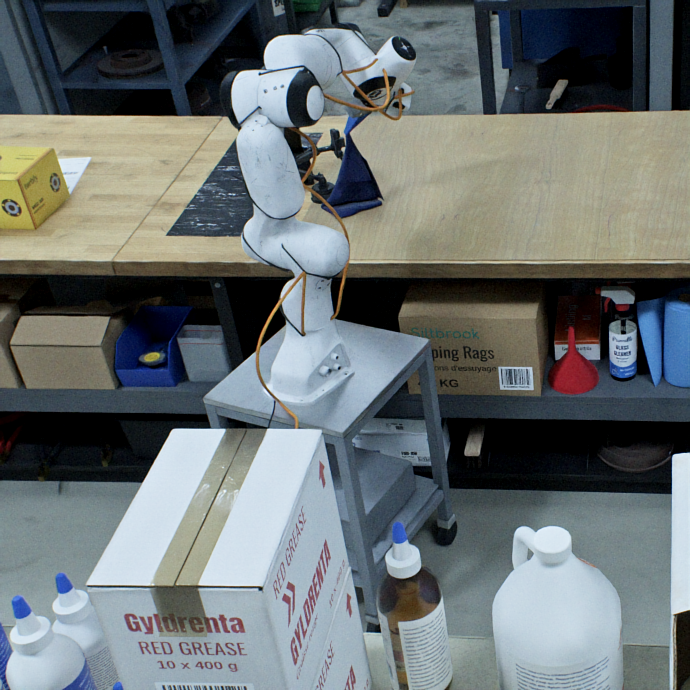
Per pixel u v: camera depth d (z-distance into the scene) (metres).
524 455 3.462
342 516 2.935
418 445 3.409
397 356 2.866
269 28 6.170
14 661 1.425
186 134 3.710
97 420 3.731
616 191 3.218
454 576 3.191
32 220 3.225
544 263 2.936
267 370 2.852
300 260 2.595
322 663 1.377
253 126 2.447
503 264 2.950
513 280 3.032
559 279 3.015
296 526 1.267
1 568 3.346
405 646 1.503
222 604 1.181
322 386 2.765
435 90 6.016
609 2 4.599
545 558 1.372
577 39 5.840
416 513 3.083
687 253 2.920
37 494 3.597
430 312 3.101
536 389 3.180
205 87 5.621
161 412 3.374
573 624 1.384
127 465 3.551
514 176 3.334
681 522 1.363
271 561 1.191
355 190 3.213
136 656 1.237
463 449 3.506
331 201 3.212
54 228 3.239
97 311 3.352
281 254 2.611
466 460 3.416
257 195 2.507
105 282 3.787
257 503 1.263
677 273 2.910
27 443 3.672
